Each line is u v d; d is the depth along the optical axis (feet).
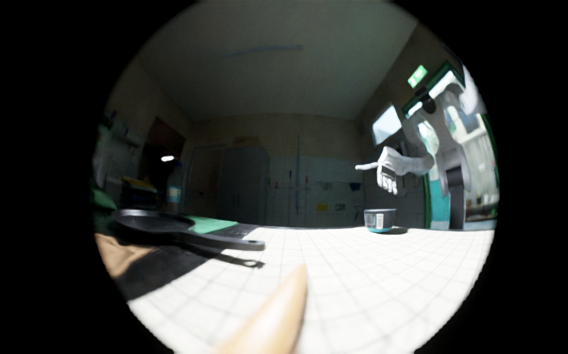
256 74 4.743
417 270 0.203
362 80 4.561
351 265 0.391
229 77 4.605
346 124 8.091
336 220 6.790
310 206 6.904
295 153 7.485
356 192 7.139
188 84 4.057
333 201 6.995
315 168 7.332
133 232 0.184
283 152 7.474
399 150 4.081
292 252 0.574
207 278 0.236
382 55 2.602
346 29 1.934
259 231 1.023
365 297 0.190
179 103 5.223
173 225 0.576
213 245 0.419
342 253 0.536
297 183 6.985
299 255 0.536
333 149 7.634
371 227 0.898
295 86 5.712
